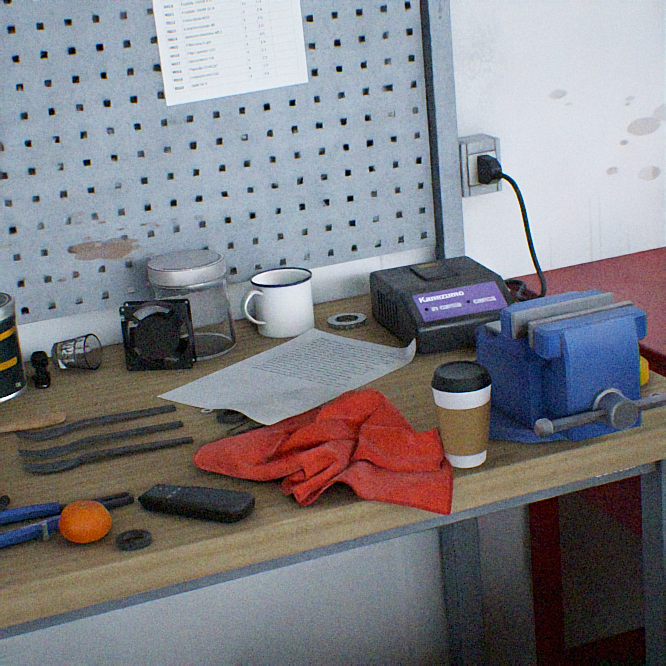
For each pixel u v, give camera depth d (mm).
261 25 2197
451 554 2507
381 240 2354
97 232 2187
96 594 1579
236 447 1764
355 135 2295
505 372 1799
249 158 2243
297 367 2092
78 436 1922
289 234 2296
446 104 2317
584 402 1671
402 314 2122
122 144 2168
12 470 1835
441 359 2075
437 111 2314
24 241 2152
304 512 1655
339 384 2016
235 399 1996
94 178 2166
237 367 2113
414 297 2114
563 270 2444
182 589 1665
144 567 1592
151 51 2150
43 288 2179
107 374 2134
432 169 2362
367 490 1686
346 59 2259
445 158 2339
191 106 2191
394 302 2146
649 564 1918
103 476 1795
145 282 2232
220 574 1677
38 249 2162
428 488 1688
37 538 1650
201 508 1650
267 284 2266
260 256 2288
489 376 1712
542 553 2532
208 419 1939
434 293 2123
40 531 1647
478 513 1781
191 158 2211
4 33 2070
